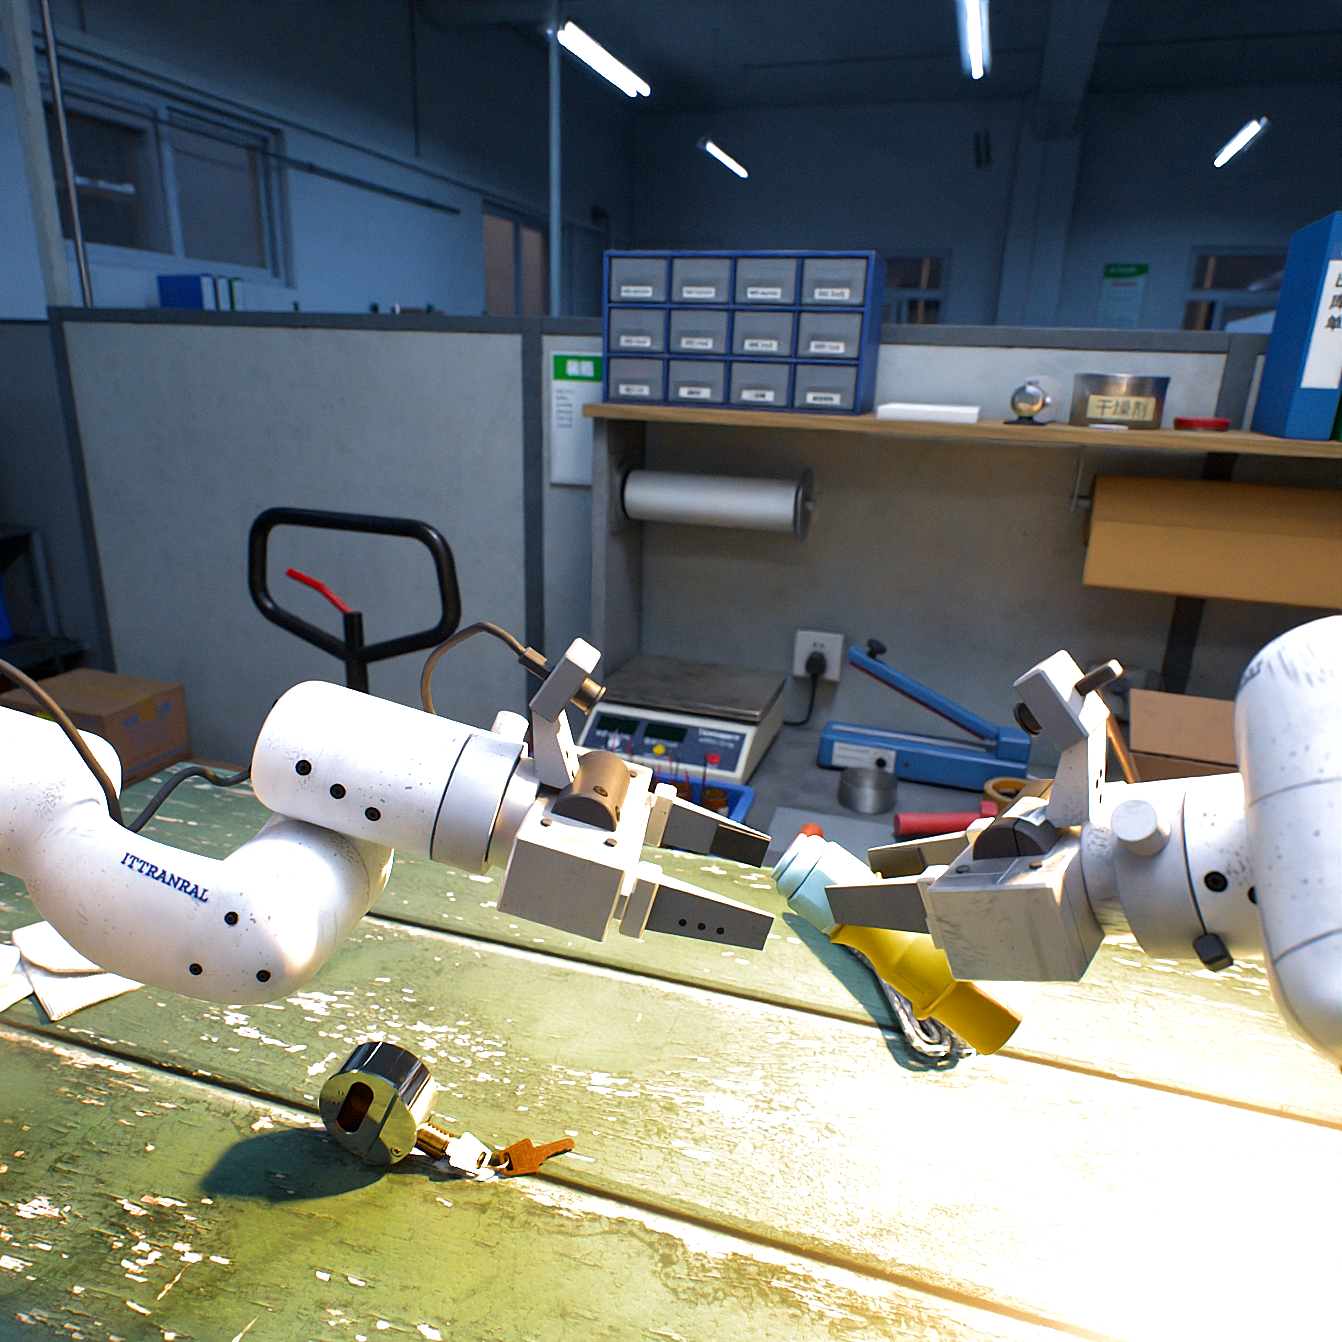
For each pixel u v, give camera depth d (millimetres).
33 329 3416
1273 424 1275
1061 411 1500
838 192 9040
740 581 1751
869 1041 761
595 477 1550
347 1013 772
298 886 462
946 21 6660
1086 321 8681
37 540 3628
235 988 452
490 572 1916
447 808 477
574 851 450
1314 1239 599
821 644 1699
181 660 2256
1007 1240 590
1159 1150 664
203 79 4487
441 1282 551
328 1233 579
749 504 1525
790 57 7555
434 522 1925
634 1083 708
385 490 1941
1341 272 1152
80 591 3710
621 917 458
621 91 5775
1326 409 1196
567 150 8205
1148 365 1444
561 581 1870
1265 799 303
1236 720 328
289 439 1981
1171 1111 699
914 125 8679
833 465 1637
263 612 1391
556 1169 630
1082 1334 534
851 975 843
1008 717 1664
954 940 412
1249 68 7421
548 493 1826
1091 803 415
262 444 2006
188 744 2202
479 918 908
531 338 1744
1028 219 8463
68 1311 527
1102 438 1278
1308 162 7842
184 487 2106
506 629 1942
